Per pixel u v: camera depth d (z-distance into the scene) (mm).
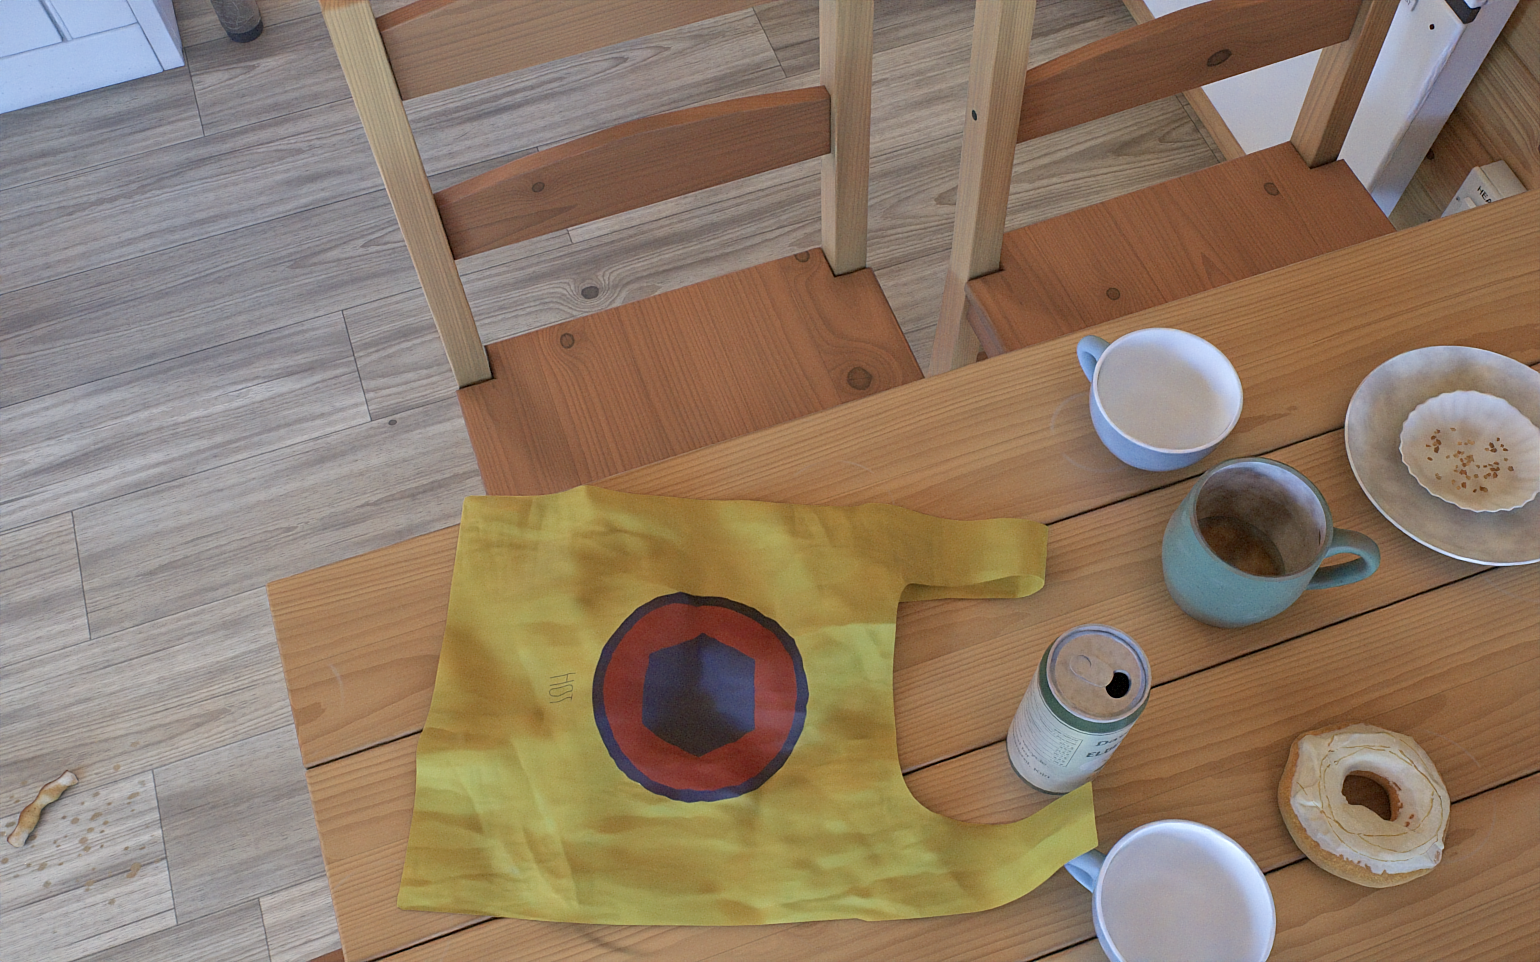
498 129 2085
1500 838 841
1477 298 1018
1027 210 1997
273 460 1836
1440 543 913
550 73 2133
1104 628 754
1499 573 919
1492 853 837
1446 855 837
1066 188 2014
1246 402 982
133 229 2013
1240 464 864
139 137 2091
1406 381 975
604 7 1075
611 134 1188
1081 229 1418
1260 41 1286
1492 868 833
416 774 873
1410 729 873
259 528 1791
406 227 1170
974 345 1519
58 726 1676
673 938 824
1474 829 844
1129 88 1274
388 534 1783
